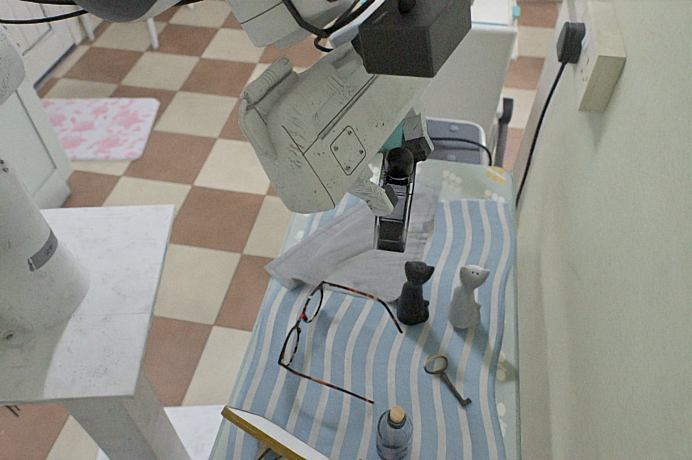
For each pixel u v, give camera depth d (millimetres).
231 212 2160
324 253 864
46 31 2777
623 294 615
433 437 685
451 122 1132
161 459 1205
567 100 996
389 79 413
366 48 340
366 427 694
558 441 776
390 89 412
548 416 842
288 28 348
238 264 1989
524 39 2992
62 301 780
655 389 510
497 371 743
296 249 884
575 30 797
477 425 694
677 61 560
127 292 819
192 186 2259
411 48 324
